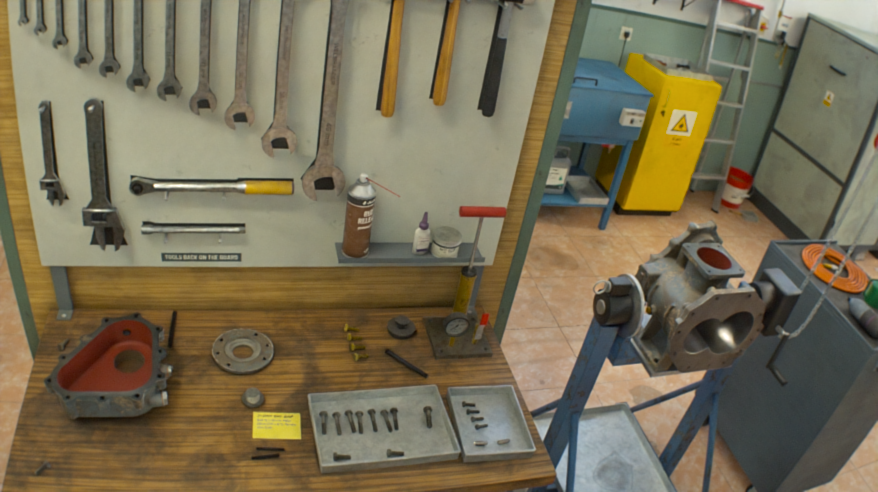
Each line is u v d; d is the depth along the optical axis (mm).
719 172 4820
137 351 1451
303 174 1498
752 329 1773
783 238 4441
